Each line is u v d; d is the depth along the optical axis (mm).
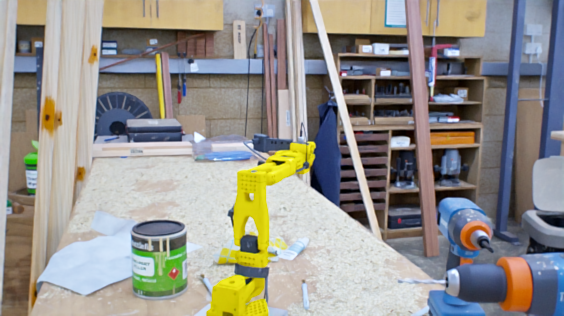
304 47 4148
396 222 4207
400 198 4555
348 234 1495
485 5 4122
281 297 1102
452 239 847
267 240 995
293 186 2038
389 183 4373
